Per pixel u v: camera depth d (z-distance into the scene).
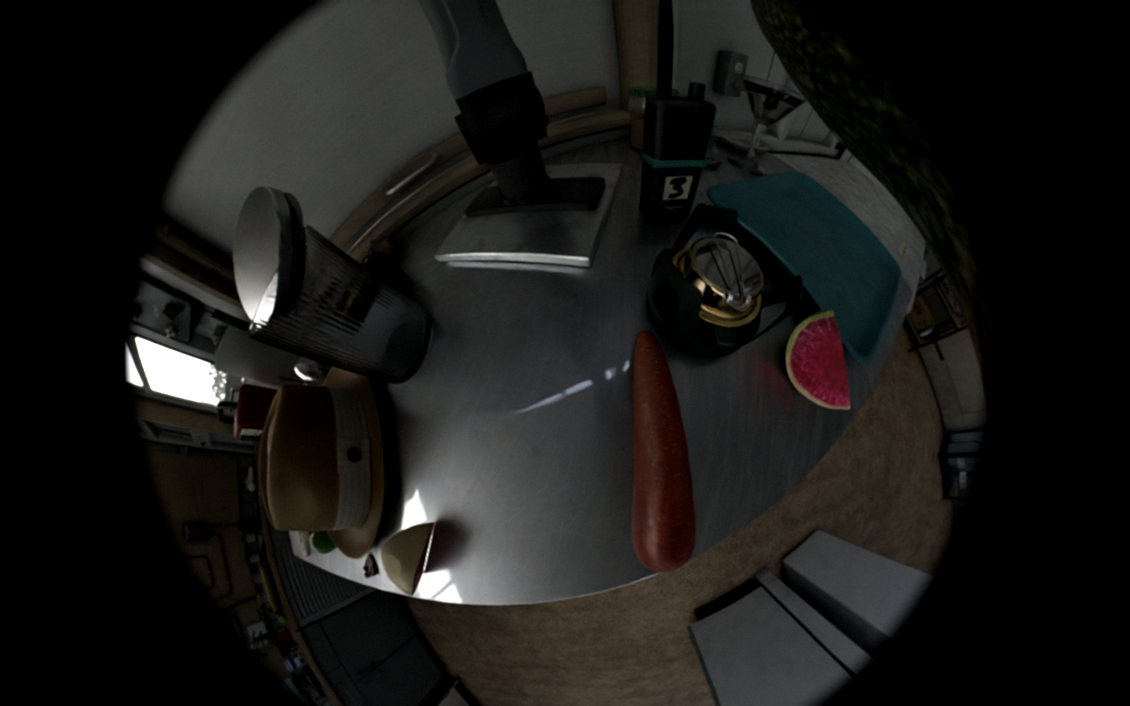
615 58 0.168
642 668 0.395
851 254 0.112
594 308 0.169
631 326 0.158
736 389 0.124
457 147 0.267
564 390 0.153
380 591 0.641
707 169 0.210
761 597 0.355
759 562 0.518
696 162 0.116
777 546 0.516
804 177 0.152
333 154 0.150
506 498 0.136
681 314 0.112
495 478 0.142
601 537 0.113
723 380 0.129
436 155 0.259
